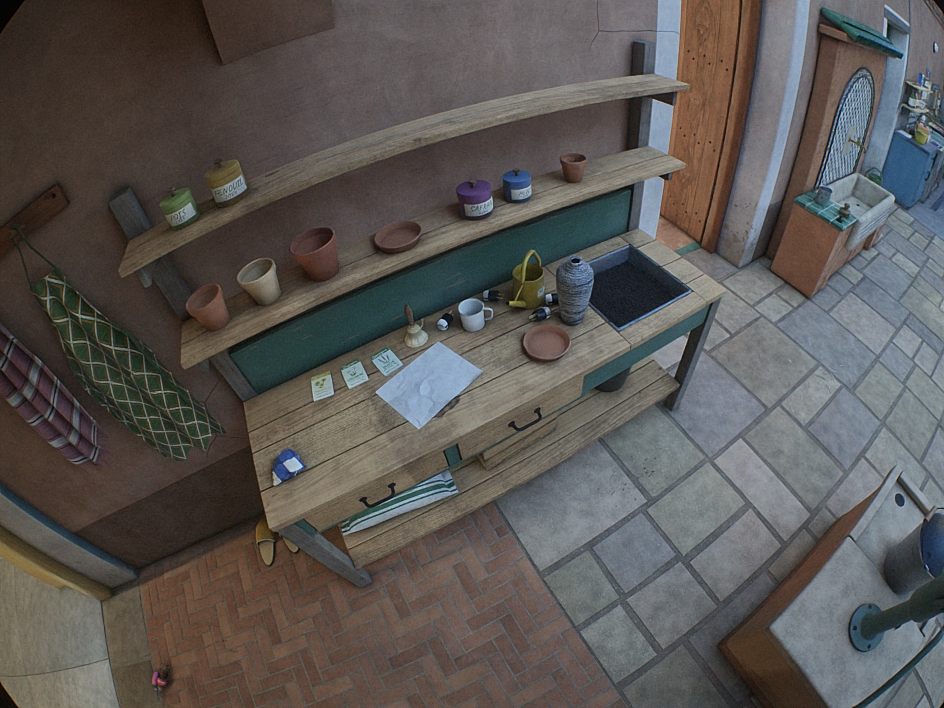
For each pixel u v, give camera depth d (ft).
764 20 5.373
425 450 3.965
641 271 5.655
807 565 4.320
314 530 4.026
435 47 3.340
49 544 4.101
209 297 3.430
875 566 3.280
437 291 5.071
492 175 4.584
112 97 2.229
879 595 2.968
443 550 5.826
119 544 5.121
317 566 5.770
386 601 5.379
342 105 3.335
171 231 2.773
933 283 8.219
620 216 5.743
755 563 5.022
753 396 6.879
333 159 3.119
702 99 7.719
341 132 3.498
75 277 2.889
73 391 3.467
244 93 2.842
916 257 9.019
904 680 2.995
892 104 9.019
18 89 1.572
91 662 4.364
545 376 4.389
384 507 5.278
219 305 3.299
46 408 3.144
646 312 5.171
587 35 3.854
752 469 5.984
